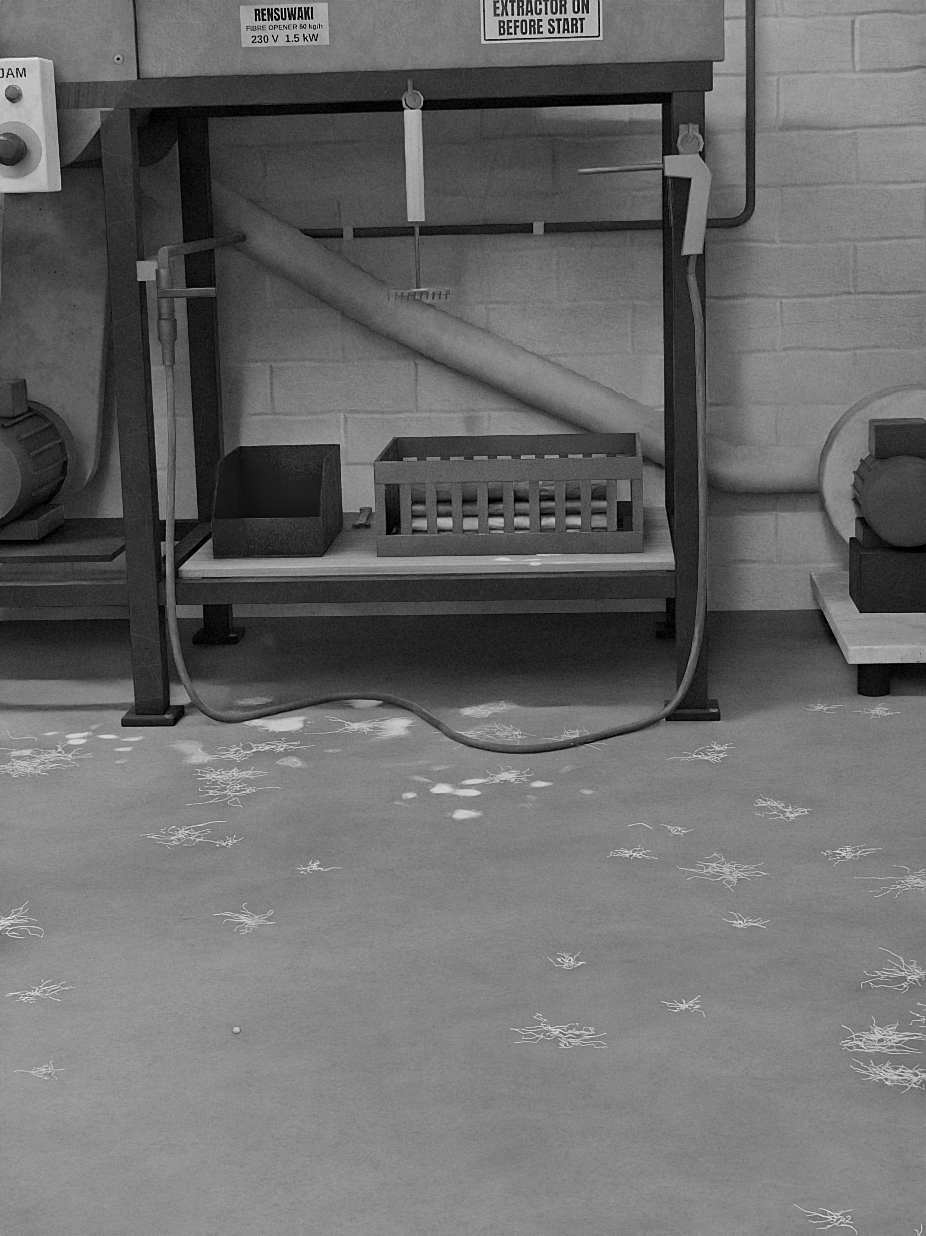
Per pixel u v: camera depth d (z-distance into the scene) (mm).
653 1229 1462
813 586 3330
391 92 2666
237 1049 1782
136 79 2683
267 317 3424
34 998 1906
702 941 1999
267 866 2252
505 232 3354
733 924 2042
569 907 2101
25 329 3330
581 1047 1767
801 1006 1839
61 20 2674
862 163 3315
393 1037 1798
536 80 2652
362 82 2666
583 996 1875
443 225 3376
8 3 2674
